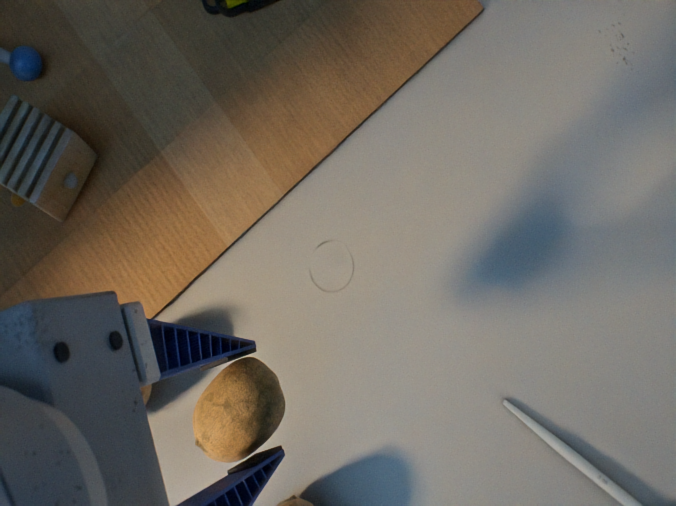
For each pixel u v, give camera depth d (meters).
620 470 0.523
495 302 0.536
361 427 0.524
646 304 0.538
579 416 0.527
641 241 0.544
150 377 0.311
